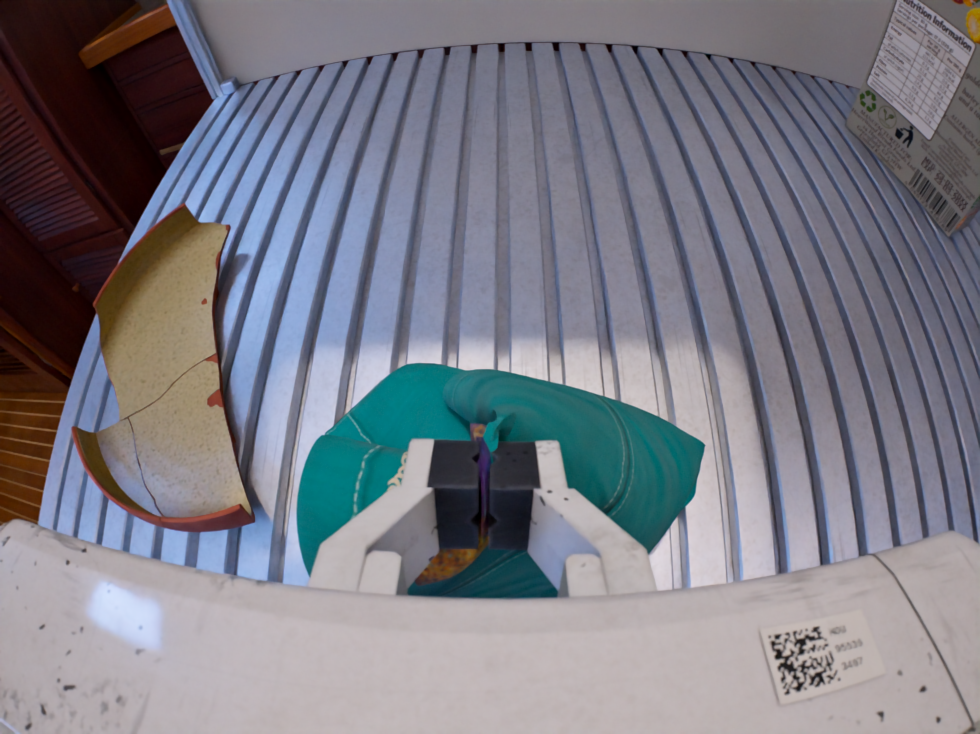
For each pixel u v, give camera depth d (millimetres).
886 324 293
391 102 447
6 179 723
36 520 1060
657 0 421
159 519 214
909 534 224
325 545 73
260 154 431
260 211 388
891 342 286
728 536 254
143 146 969
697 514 251
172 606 51
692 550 243
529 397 141
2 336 903
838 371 281
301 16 443
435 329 317
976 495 223
